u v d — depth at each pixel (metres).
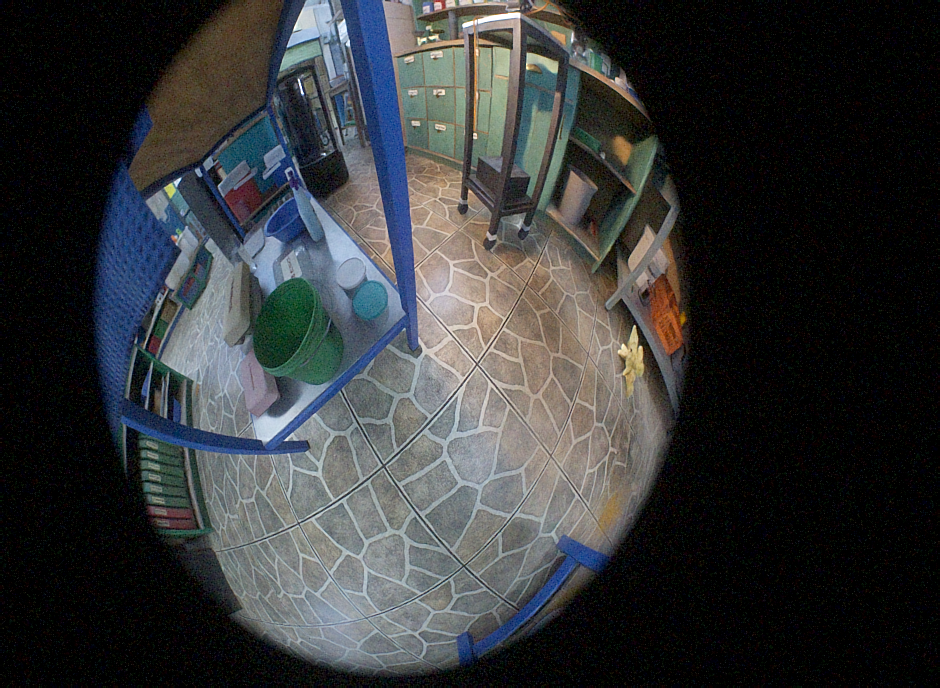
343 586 0.236
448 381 0.558
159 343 1.050
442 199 1.035
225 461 0.475
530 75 0.327
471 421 0.483
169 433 0.086
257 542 0.289
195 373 0.768
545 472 0.323
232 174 0.696
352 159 1.755
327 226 0.679
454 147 1.064
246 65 0.128
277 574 0.218
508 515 0.299
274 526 0.350
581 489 0.216
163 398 0.386
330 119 0.983
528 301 0.622
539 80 0.309
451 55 0.547
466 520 0.332
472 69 0.354
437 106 0.918
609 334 0.422
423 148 1.328
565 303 0.571
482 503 0.348
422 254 0.835
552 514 0.230
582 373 0.419
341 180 1.403
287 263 0.508
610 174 0.359
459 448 0.452
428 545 0.313
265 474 0.463
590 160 0.464
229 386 0.677
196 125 0.157
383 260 0.859
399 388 0.578
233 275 0.455
